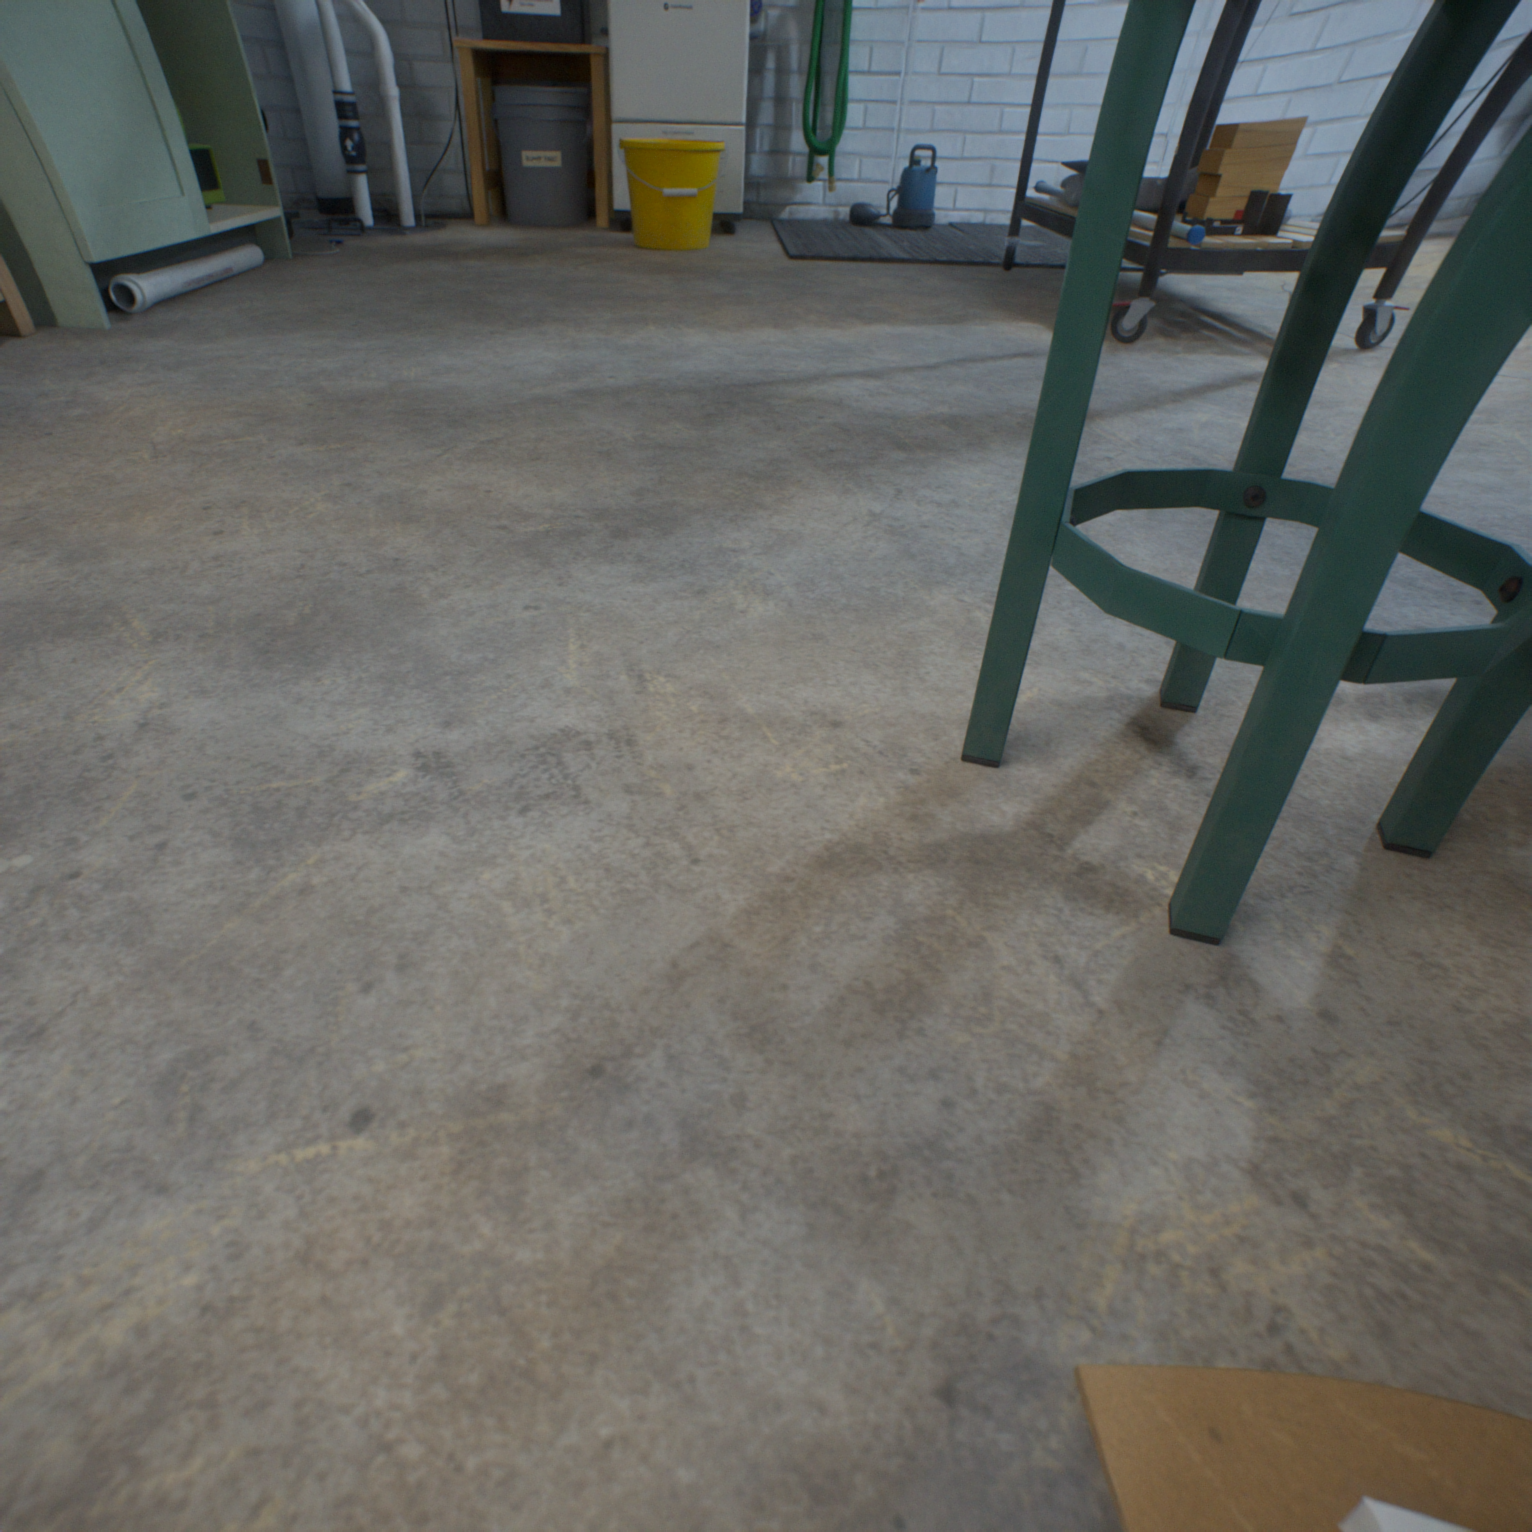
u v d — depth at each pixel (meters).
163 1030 0.441
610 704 0.685
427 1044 0.438
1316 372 0.557
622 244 2.736
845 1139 0.403
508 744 0.640
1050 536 0.539
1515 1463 0.320
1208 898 0.487
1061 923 0.513
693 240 2.657
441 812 0.578
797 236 2.900
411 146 3.249
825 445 1.206
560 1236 0.367
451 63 3.119
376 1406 0.317
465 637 0.763
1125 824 0.585
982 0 3.036
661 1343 0.336
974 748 0.627
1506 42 3.207
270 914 0.504
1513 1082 0.437
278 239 2.375
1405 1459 0.314
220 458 1.108
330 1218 0.370
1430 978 0.486
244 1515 0.295
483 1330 0.338
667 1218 0.373
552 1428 0.313
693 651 0.754
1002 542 0.954
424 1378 0.324
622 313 1.881
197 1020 0.446
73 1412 0.317
